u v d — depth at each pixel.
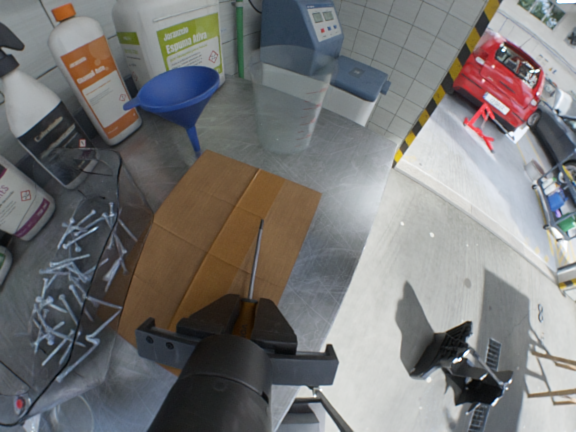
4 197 0.132
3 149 0.171
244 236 0.258
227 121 0.366
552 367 0.884
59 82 0.224
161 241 0.236
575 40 2.575
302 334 0.214
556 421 0.630
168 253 0.231
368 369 0.916
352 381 0.878
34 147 0.156
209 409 0.058
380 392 0.853
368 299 1.113
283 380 0.119
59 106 0.171
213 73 0.241
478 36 0.652
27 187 0.165
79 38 0.145
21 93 0.114
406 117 1.274
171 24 0.224
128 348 0.169
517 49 1.659
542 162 2.911
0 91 0.133
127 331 0.176
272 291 0.230
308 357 0.123
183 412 0.054
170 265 0.224
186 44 0.273
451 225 1.472
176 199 0.268
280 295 0.230
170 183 0.284
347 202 0.311
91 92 0.207
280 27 0.572
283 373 0.119
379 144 0.394
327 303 0.235
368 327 1.033
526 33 3.536
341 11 0.918
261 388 0.085
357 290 1.132
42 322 0.136
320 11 0.570
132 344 0.170
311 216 0.286
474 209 1.620
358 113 0.721
